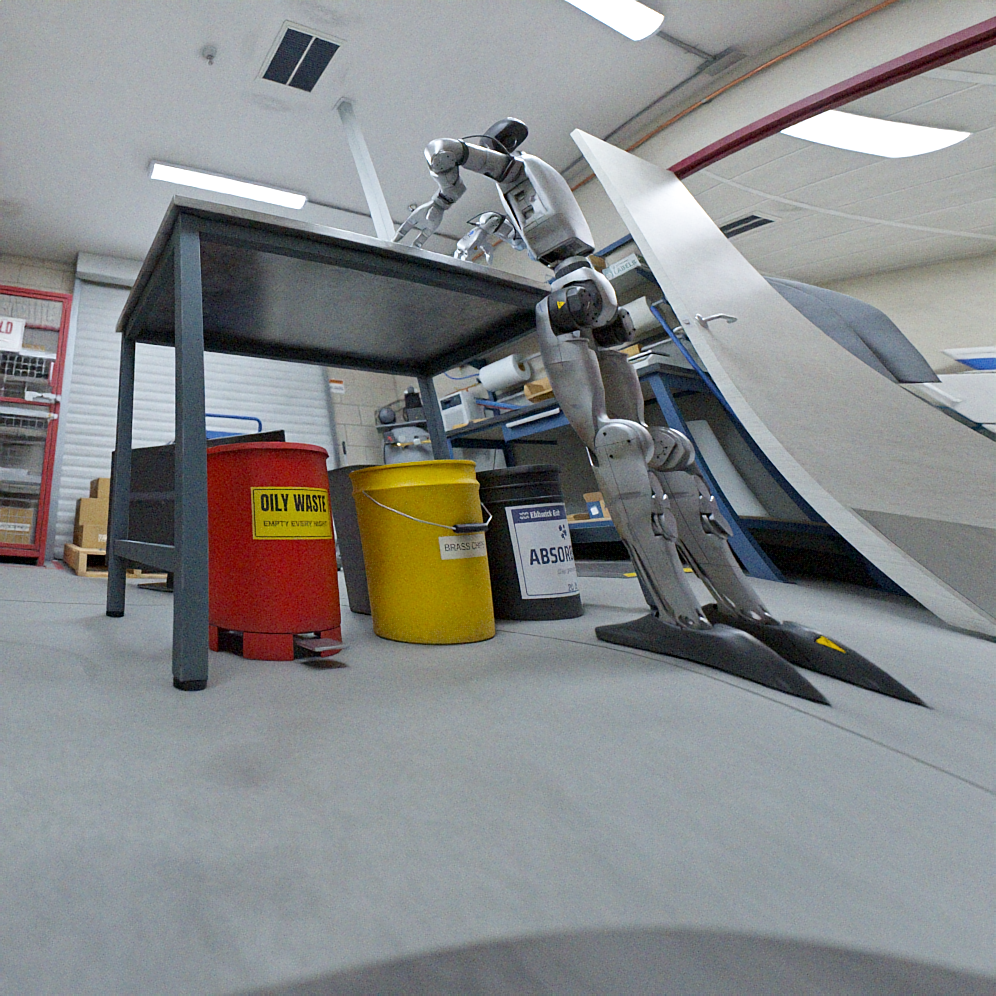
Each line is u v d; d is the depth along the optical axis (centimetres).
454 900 20.3
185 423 75.2
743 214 277.6
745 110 181.7
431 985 16.7
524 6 176.9
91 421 350.0
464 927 19.2
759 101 178.4
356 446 395.8
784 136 218.9
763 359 137.7
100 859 23.4
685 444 71.2
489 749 34.5
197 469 72.0
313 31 207.3
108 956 17.3
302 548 80.3
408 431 355.7
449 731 39.0
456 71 215.8
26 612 109.1
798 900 24.3
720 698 44.5
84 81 244.2
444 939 18.6
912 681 61.6
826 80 165.6
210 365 396.0
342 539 125.6
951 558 105.8
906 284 327.4
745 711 42.6
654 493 61.8
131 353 146.3
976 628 98.8
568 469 253.3
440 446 156.4
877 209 269.5
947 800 36.7
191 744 40.6
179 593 64.0
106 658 72.4
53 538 302.7
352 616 110.4
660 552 59.2
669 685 46.4
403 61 215.9
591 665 53.0
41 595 139.6
